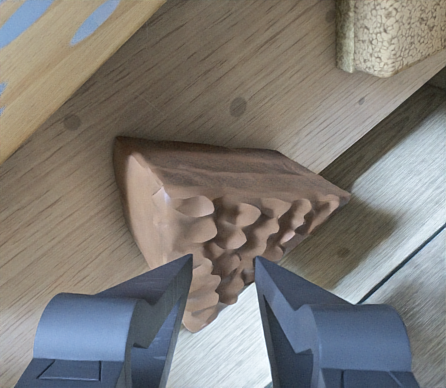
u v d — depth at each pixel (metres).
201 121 0.225
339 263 0.309
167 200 0.159
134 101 0.200
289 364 0.128
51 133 0.188
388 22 0.212
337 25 0.238
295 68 0.241
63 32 0.141
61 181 0.201
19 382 0.082
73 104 0.186
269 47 0.225
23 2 0.131
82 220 0.217
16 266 0.210
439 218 0.300
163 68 0.200
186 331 0.324
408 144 0.351
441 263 0.279
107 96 0.192
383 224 0.314
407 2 0.208
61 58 0.145
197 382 0.296
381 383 0.085
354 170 0.357
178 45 0.198
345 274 0.301
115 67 0.188
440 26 0.230
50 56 0.143
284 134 0.261
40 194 0.199
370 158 0.358
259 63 0.226
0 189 0.188
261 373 0.282
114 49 0.153
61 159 0.196
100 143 0.202
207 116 0.225
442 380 0.238
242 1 0.204
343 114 0.280
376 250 0.303
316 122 0.271
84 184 0.208
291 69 0.240
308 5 0.225
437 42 0.235
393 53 0.222
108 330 0.089
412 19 0.216
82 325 0.090
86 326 0.090
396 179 0.334
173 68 0.202
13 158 0.184
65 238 0.217
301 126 0.266
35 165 0.191
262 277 0.150
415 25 0.219
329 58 0.250
